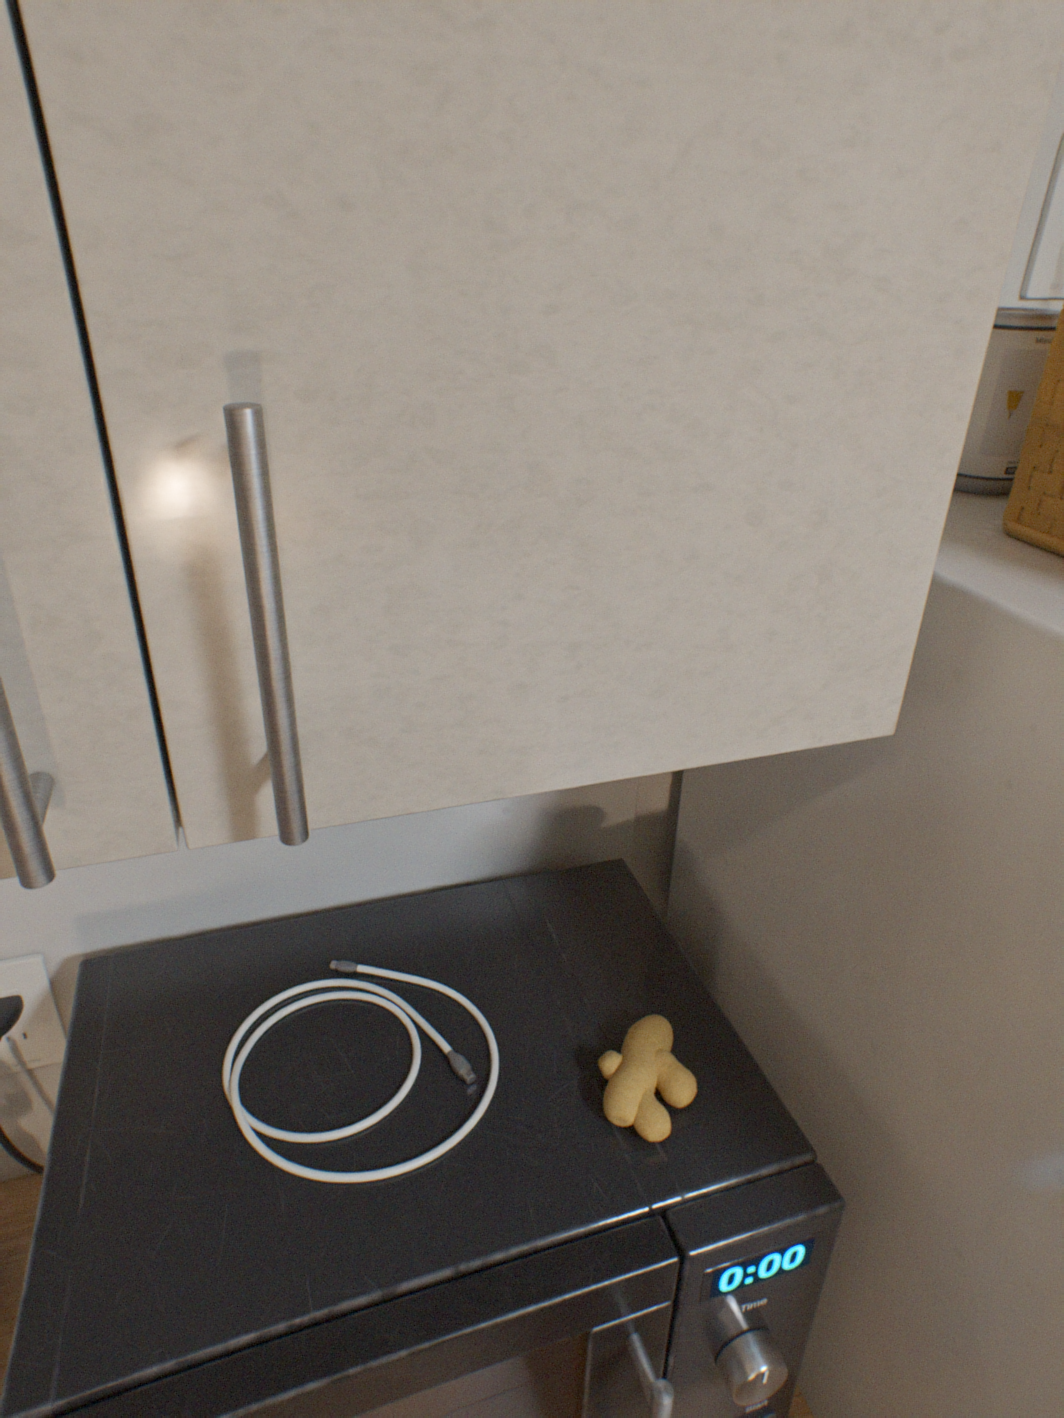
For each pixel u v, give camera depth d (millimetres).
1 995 745
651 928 763
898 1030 584
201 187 287
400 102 294
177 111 277
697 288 352
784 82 329
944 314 392
